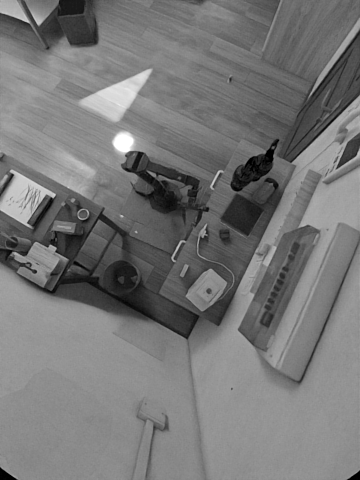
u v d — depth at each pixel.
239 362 0.765
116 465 0.499
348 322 0.419
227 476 0.510
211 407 0.788
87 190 2.175
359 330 0.387
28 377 0.614
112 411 0.659
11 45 2.435
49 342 0.827
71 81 2.362
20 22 2.487
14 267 1.307
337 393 0.364
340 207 0.652
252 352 0.715
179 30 2.471
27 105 2.315
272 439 0.444
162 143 2.255
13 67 2.388
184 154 2.238
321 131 1.190
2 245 1.327
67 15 2.144
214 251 1.290
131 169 1.072
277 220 1.185
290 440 0.402
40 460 0.421
